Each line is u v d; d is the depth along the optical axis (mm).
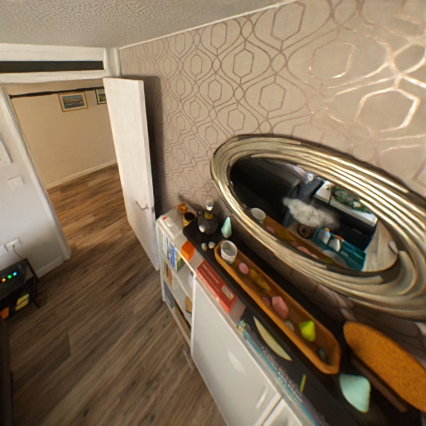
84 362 1184
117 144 1714
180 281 1048
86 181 3093
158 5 506
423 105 357
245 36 618
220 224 923
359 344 475
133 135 1267
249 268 708
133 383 1100
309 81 501
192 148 1043
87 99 2954
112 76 1609
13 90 2314
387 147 411
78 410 1018
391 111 393
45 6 488
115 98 1397
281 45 535
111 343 1263
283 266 728
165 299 1430
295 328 546
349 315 569
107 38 1035
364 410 407
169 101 1119
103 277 1663
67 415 1005
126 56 1486
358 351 481
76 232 2131
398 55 366
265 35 565
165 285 1342
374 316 514
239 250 791
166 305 1455
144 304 1465
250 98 661
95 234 2098
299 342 501
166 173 1419
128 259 1814
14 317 1411
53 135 2771
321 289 622
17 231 1453
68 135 2917
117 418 992
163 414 999
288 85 547
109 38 1037
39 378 1128
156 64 1135
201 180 1049
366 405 409
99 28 773
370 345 453
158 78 1158
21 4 468
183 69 932
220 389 892
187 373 1130
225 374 797
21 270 1356
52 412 1015
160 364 1168
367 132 432
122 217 2326
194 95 912
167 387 1083
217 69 752
